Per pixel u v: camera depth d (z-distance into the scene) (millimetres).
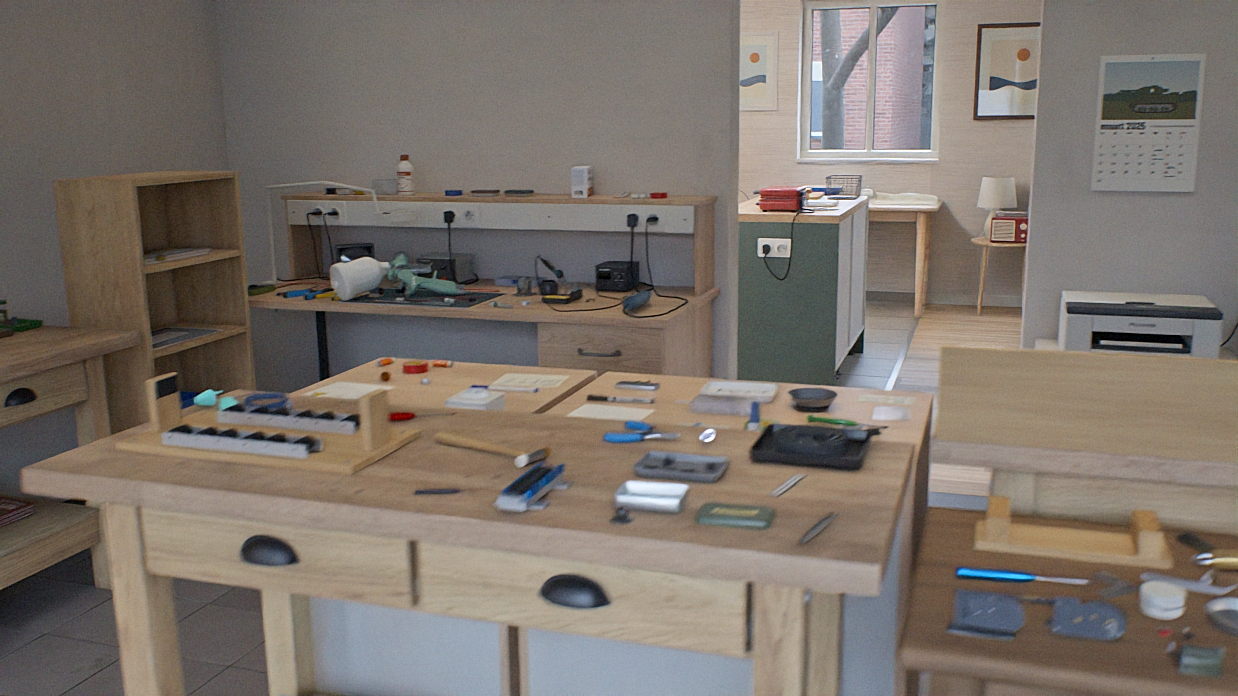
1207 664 1246
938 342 6752
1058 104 3585
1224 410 1663
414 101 4310
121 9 4032
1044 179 3643
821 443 1700
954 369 1778
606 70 4042
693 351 3838
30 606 3233
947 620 1395
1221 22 3393
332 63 4391
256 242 4671
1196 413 1676
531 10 4087
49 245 3785
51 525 3156
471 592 1567
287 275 4654
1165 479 1709
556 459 1734
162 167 4276
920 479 2018
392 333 4547
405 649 2235
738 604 1440
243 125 4578
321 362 4607
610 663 2090
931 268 8066
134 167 4137
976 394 1775
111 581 3338
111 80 4006
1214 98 3440
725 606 1446
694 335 3839
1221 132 3452
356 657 2278
